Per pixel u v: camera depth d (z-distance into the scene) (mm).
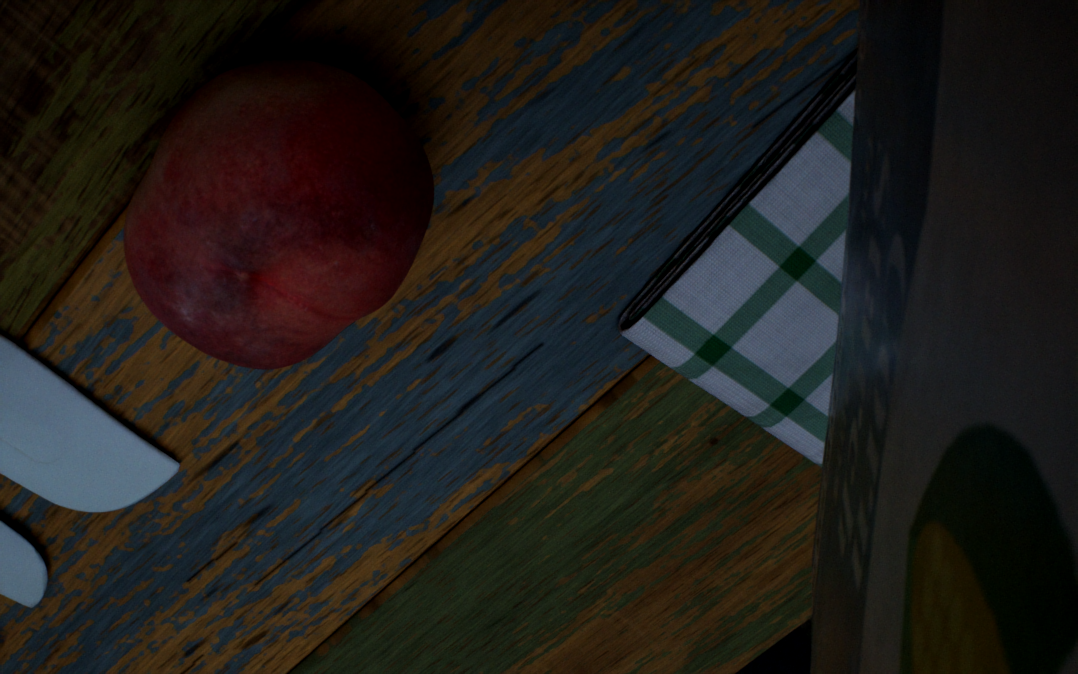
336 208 269
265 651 473
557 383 409
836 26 334
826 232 366
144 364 371
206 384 382
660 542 473
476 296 379
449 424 413
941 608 55
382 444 413
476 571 464
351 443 410
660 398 422
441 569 459
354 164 270
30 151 313
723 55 335
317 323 294
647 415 426
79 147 316
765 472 457
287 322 289
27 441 370
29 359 355
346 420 403
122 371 371
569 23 321
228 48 306
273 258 272
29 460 377
